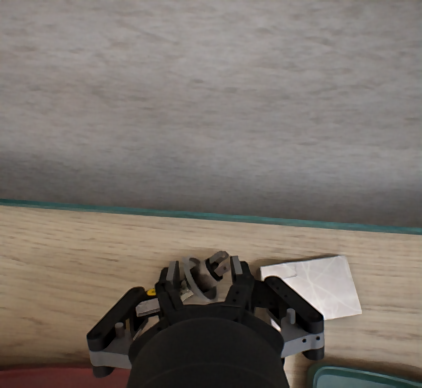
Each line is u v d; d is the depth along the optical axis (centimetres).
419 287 29.1
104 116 26.2
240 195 42.4
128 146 31.0
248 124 25.7
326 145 28.0
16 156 35.4
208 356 12.3
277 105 23.0
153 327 18.8
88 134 29.3
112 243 30.5
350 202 41.8
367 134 25.9
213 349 12.7
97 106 24.9
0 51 19.8
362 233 30.9
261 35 17.3
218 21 16.6
